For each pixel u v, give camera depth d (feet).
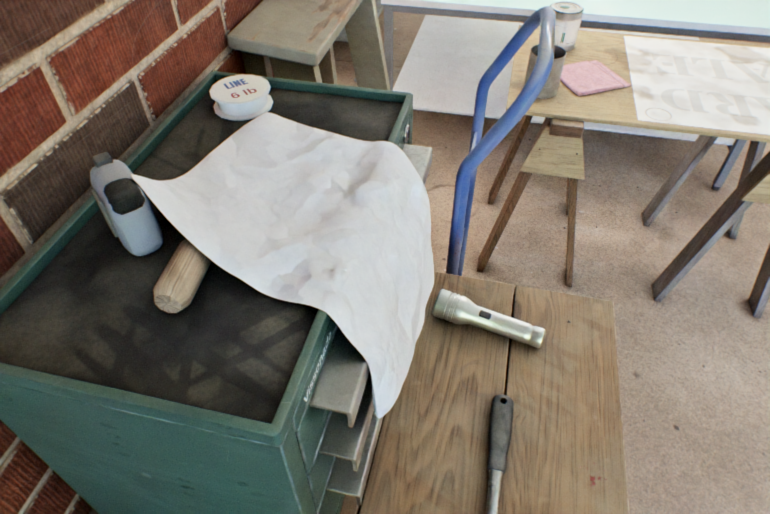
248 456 1.283
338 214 1.659
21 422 1.504
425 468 2.212
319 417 1.504
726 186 8.079
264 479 1.366
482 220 7.598
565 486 2.156
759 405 5.568
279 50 2.508
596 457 2.238
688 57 5.790
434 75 9.015
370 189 1.737
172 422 1.250
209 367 1.326
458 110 8.233
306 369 1.296
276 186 1.788
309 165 1.874
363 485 1.780
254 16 2.673
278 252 1.548
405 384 2.486
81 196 1.815
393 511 2.095
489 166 8.482
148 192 1.486
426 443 2.287
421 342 2.649
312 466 1.527
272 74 2.827
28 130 1.554
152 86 2.070
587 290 6.677
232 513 1.638
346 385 1.407
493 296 2.850
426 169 2.076
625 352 6.036
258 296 1.484
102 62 1.795
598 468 2.205
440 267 6.972
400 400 2.429
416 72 9.094
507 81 8.849
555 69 5.014
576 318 2.743
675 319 6.352
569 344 2.632
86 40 1.713
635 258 7.053
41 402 1.356
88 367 1.329
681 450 5.241
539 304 2.809
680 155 8.641
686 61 5.726
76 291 1.503
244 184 1.760
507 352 2.606
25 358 1.349
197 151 1.971
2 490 1.673
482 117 3.777
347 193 1.749
